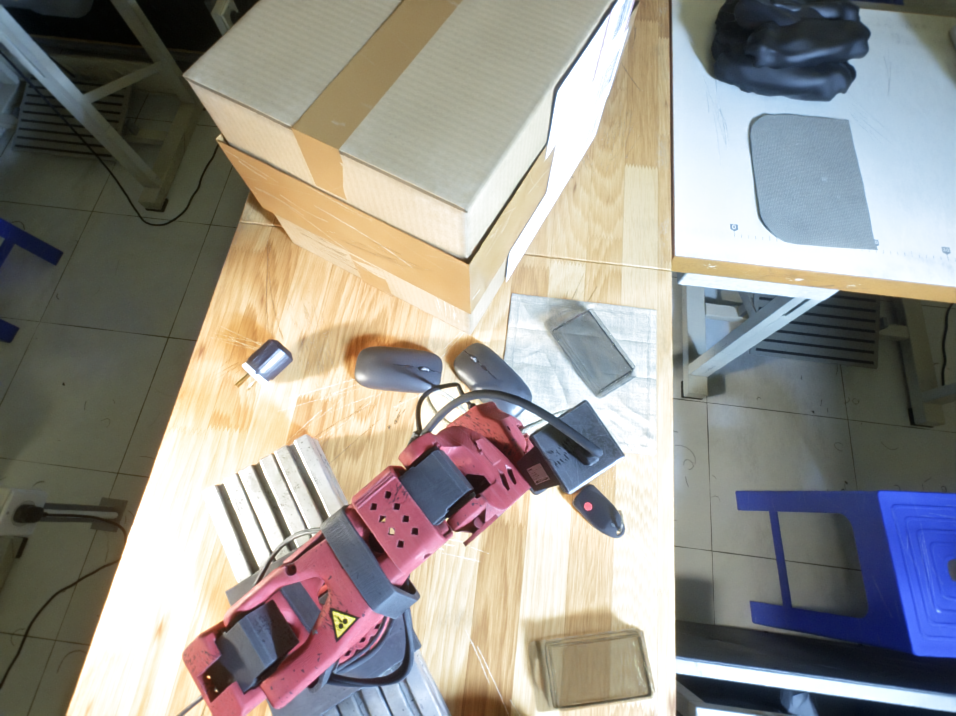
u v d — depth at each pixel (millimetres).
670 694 503
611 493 571
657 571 542
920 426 1375
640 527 558
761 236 694
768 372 1426
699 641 896
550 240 688
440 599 531
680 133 756
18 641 1173
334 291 657
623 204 710
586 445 247
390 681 300
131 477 1306
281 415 598
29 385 1390
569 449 291
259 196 574
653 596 534
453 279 495
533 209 591
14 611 1194
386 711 461
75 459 1320
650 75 797
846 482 1320
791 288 762
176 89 1638
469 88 426
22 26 1672
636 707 499
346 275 665
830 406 1392
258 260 672
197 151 1679
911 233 698
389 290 637
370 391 610
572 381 616
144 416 1363
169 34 1632
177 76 1586
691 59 810
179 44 1664
